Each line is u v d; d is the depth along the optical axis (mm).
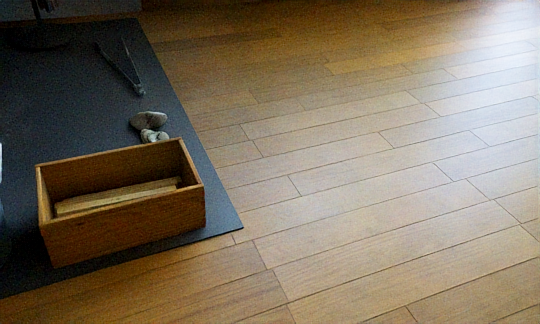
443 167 1020
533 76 1372
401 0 1817
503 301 760
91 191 867
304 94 1233
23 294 723
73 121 1072
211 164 979
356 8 1731
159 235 805
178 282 751
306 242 830
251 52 1409
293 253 809
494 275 799
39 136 1022
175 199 770
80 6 1520
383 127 1130
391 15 1693
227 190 924
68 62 1283
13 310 703
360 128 1121
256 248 814
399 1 1807
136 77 1227
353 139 1084
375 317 721
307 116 1150
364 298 746
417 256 820
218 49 1411
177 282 751
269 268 781
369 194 938
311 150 1042
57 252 737
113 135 1039
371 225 871
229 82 1261
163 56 1354
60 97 1146
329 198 922
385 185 963
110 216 736
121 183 884
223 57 1373
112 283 744
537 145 1103
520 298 767
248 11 1656
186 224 816
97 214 723
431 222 887
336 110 1179
